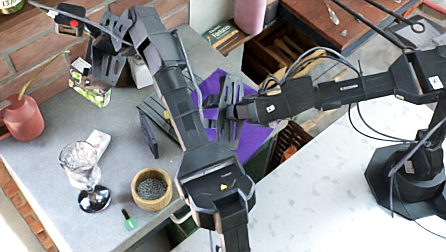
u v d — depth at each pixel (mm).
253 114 935
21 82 1091
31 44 1040
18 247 1885
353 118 1309
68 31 795
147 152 1118
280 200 1158
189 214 1154
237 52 1706
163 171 1034
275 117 887
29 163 1083
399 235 1128
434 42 2603
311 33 1646
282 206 1150
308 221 1133
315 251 1093
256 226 1117
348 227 1131
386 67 2542
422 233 1134
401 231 1134
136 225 1016
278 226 1121
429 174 1080
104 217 1023
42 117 1153
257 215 1133
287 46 2569
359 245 1108
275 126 1031
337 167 1220
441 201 1144
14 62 1040
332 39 1592
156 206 1011
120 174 1082
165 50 769
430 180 1121
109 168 1089
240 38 1480
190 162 723
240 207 692
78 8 802
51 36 1064
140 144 1129
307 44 2560
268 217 1132
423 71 847
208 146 736
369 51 2599
